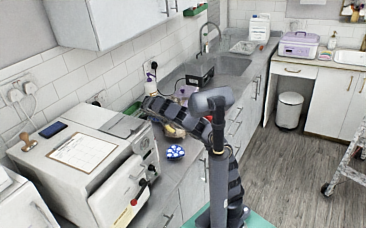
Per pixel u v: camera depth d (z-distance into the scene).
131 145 1.017
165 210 1.239
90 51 1.371
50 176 0.899
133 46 1.657
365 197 2.094
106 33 1.074
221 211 0.743
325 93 2.381
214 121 0.578
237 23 2.902
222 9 2.750
